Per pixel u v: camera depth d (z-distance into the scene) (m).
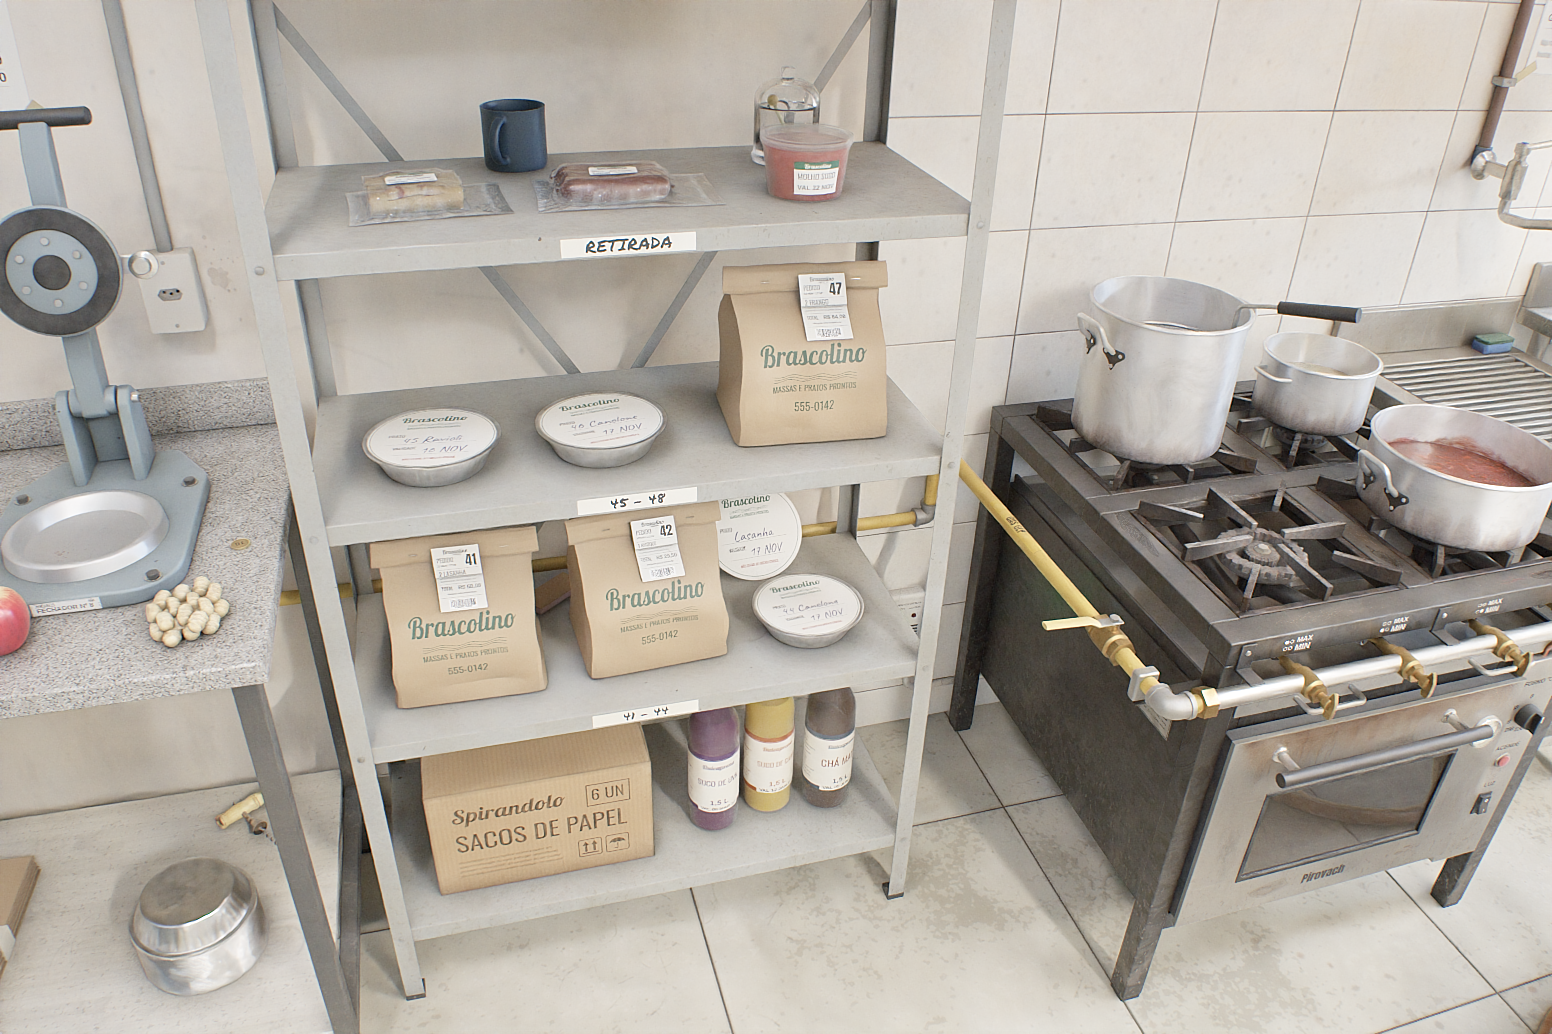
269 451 1.633
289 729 2.096
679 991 1.913
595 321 1.867
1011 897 2.108
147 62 1.494
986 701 2.577
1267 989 1.943
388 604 1.624
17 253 1.335
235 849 1.884
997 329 2.086
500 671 1.685
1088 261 2.067
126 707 1.976
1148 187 2.024
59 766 1.996
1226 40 1.921
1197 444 1.884
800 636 1.788
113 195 1.564
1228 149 2.031
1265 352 2.054
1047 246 2.027
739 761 2.157
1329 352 2.120
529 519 1.485
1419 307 2.329
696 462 1.582
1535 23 2.079
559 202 1.427
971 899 2.102
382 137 1.571
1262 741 1.619
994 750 2.451
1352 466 1.971
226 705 2.032
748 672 1.774
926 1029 1.865
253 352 1.732
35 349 1.636
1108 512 1.809
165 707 1.998
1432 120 2.124
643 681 1.747
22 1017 1.589
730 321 1.670
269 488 1.543
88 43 1.462
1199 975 1.967
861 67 1.778
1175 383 1.817
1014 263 2.026
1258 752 1.630
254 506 1.501
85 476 1.488
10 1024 1.578
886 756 2.425
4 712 1.165
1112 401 1.881
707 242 1.364
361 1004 1.864
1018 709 2.265
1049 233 2.015
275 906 1.788
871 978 1.948
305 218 1.346
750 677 1.764
